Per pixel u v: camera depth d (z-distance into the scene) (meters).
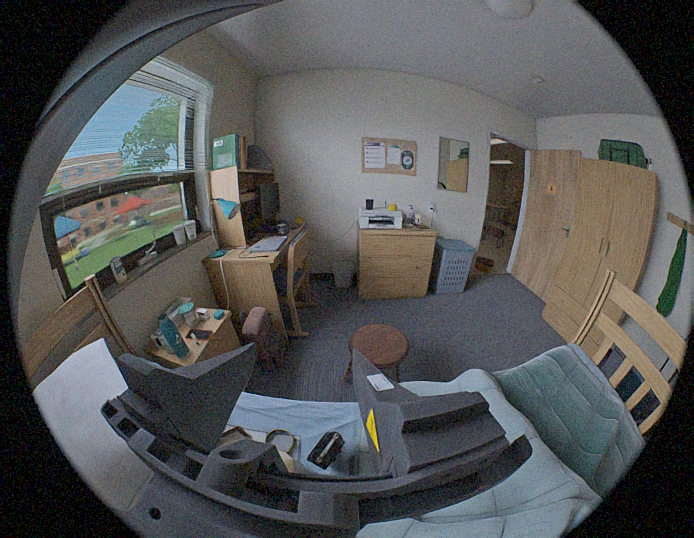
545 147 1.519
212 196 1.197
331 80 1.500
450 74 1.292
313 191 2.029
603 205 0.649
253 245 1.396
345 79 1.499
